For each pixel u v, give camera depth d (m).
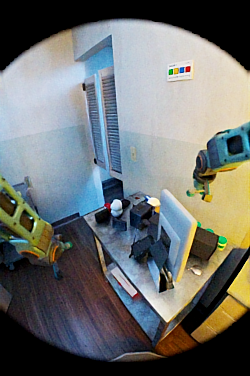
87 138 1.948
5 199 0.236
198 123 0.696
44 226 0.343
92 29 1.035
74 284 1.434
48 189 1.904
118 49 0.920
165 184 1.031
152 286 0.598
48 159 1.764
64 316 1.170
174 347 0.921
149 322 0.967
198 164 0.420
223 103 0.570
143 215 0.841
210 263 0.661
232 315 0.550
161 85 0.780
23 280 1.459
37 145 1.632
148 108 0.918
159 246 0.556
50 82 1.449
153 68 0.774
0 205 0.225
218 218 0.779
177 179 0.929
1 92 1.221
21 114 1.417
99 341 1.002
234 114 0.552
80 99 1.703
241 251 0.714
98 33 1.003
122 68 0.964
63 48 1.361
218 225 0.792
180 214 0.411
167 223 0.491
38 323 1.097
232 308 0.544
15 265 1.558
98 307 1.240
